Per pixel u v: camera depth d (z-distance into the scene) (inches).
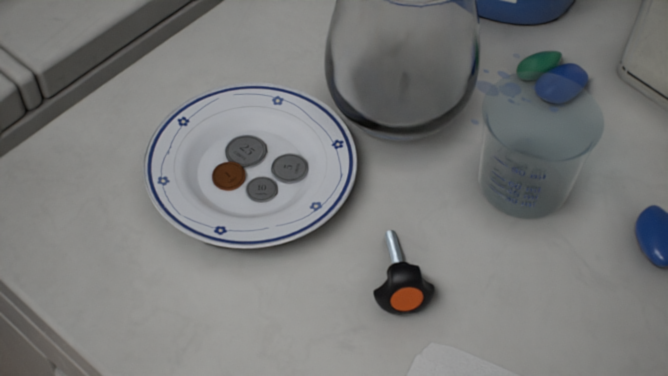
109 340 18.36
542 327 18.76
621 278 19.52
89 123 21.87
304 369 18.08
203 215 19.65
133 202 20.47
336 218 20.33
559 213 20.54
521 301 19.13
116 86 22.62
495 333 18.66
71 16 24.15
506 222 20.36
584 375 18.11
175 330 18.54
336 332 18.60
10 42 23.52
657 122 22.29
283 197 20.38
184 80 22.79
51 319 18.63
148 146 20.65
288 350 18.33
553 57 22.83
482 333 18.65
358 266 19.58
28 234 19.88
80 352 18.25
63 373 21.46
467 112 22.34
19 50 23.35
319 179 20.36
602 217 20.50
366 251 19.82
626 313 19.00
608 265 19.72
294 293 19.14
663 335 18.69
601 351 18.45
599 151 21.68
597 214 20.55
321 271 19.48
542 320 18.86
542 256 19.83
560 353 18.41
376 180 21.00
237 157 20.96
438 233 20.14
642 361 18.32
